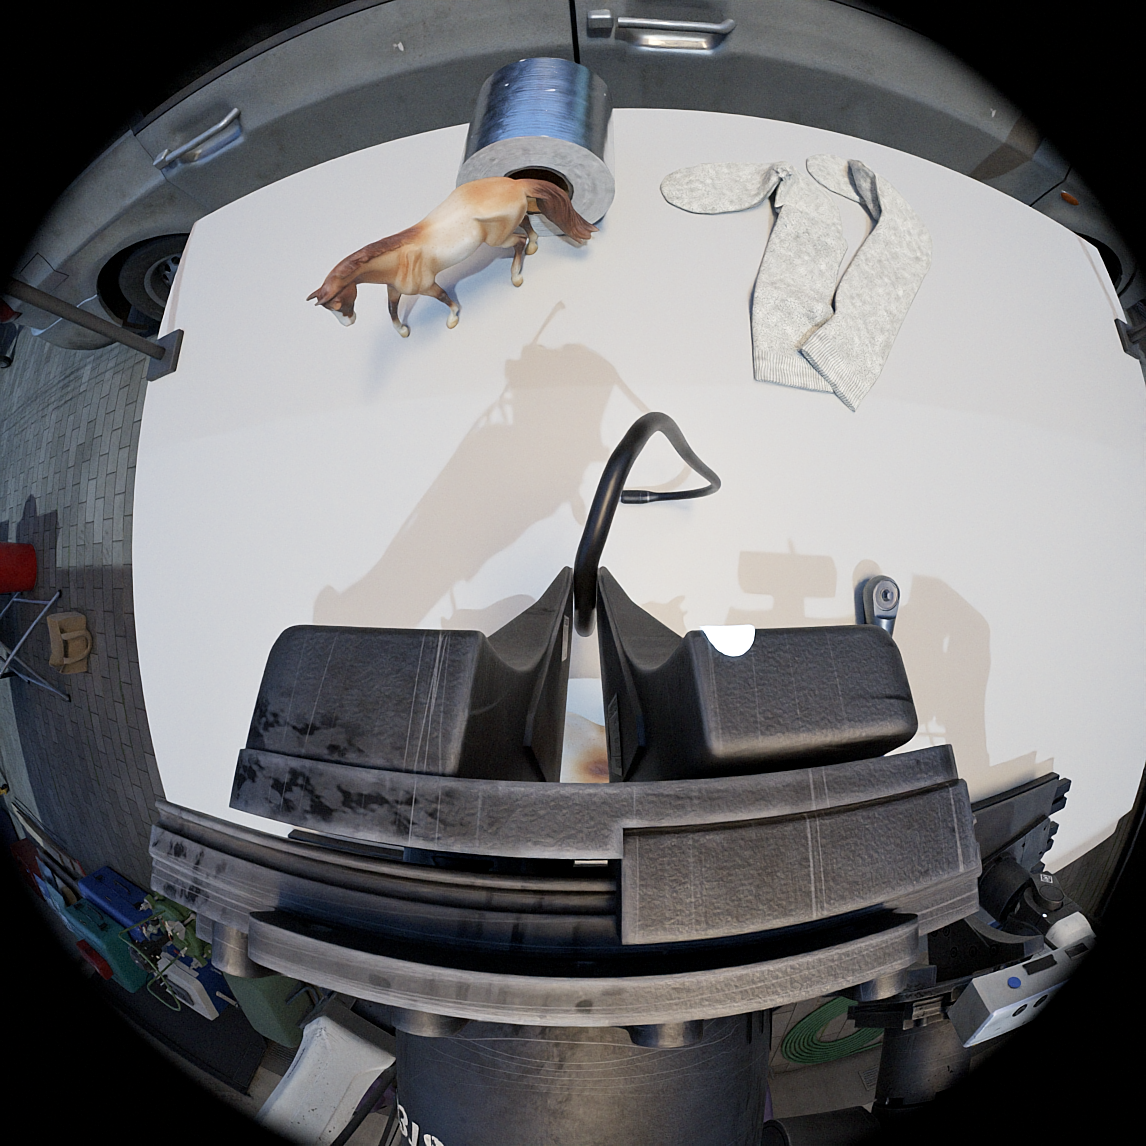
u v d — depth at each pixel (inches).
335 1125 4.67
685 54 17.65
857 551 15.03
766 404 15.20
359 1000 9.12
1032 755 14.33
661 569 15.49
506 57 18.25
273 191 16.59
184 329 16.90
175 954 43.28
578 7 14.36
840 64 15.38
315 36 13.12
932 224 14.44
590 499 15.62
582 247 15.57
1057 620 14.25
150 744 53.48
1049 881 9.00
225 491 16.61
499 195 10.94
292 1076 5.56
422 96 20.98
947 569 14.75
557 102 10.28
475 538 15.88
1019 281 14.08
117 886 51.21
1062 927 6.55
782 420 15.17
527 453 15.75
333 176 16.33
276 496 16.42
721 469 15.33
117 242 23.41
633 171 15.40
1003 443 14.45
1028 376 14.23
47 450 56.08
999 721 14.53
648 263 15.42
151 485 17.00
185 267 16.99
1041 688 14.32
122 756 54.27
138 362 53.45
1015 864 11.38
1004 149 15.91
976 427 14.56
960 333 14.52
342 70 16.73
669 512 15.46
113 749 54.47
